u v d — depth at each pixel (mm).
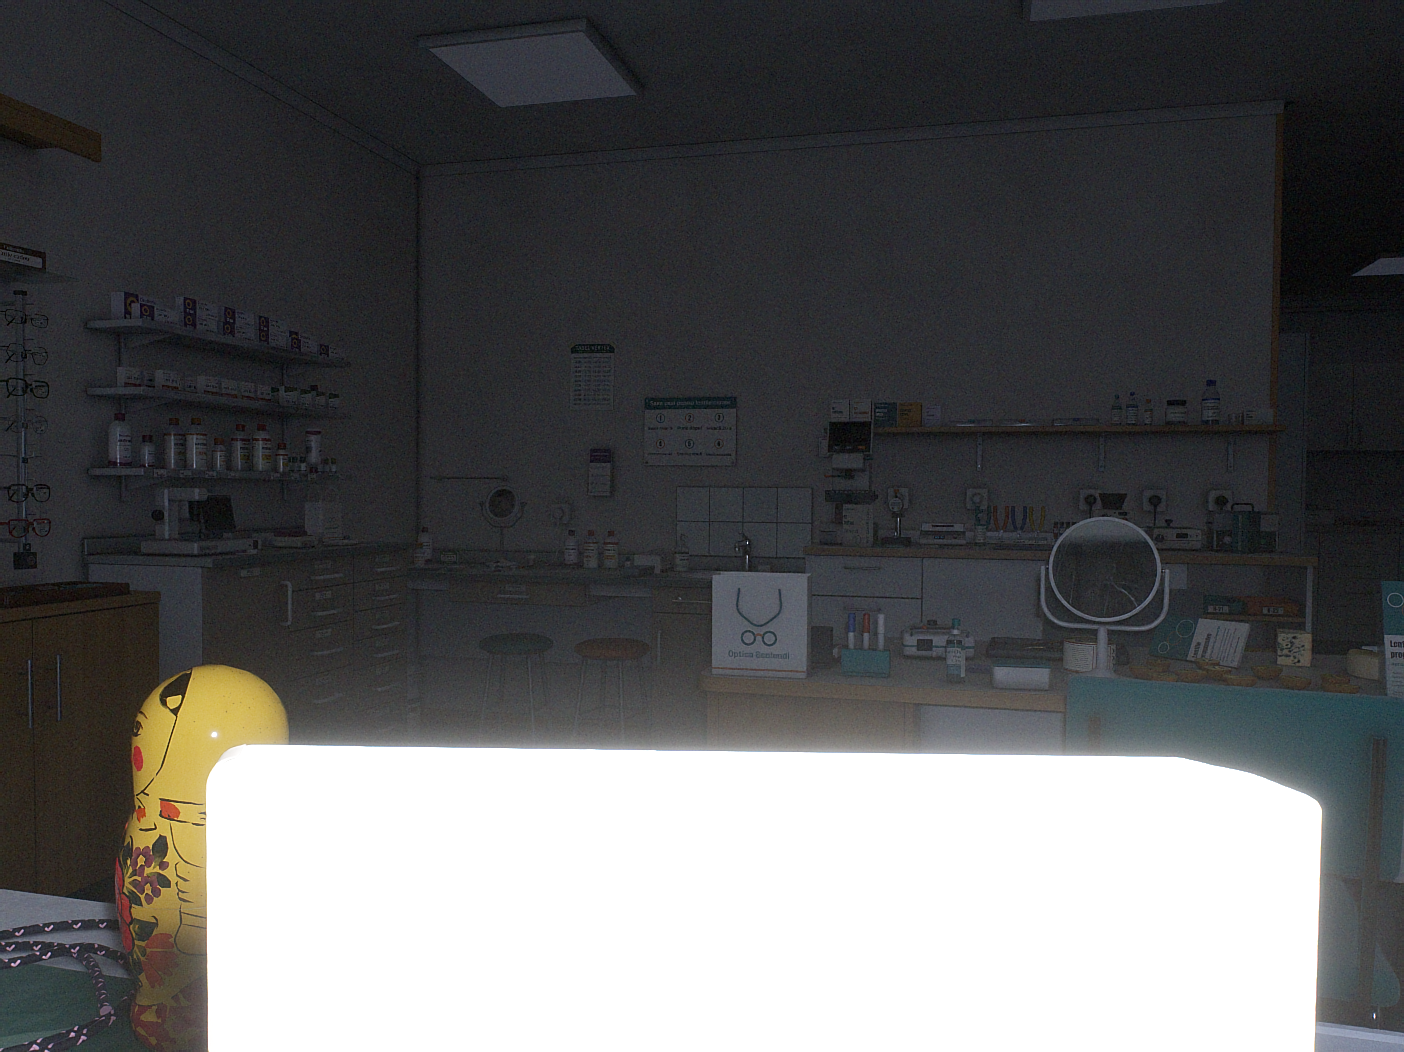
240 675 464
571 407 4800
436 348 4965
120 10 3242
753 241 4569
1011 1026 131
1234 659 2223
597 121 4318
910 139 4386
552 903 133
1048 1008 130
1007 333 4315
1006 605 3827
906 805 131
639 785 132
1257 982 129
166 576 3065
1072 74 3789
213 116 3643
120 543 3263
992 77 3824
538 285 4826
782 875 132
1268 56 3614
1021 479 4317
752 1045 133
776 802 131
